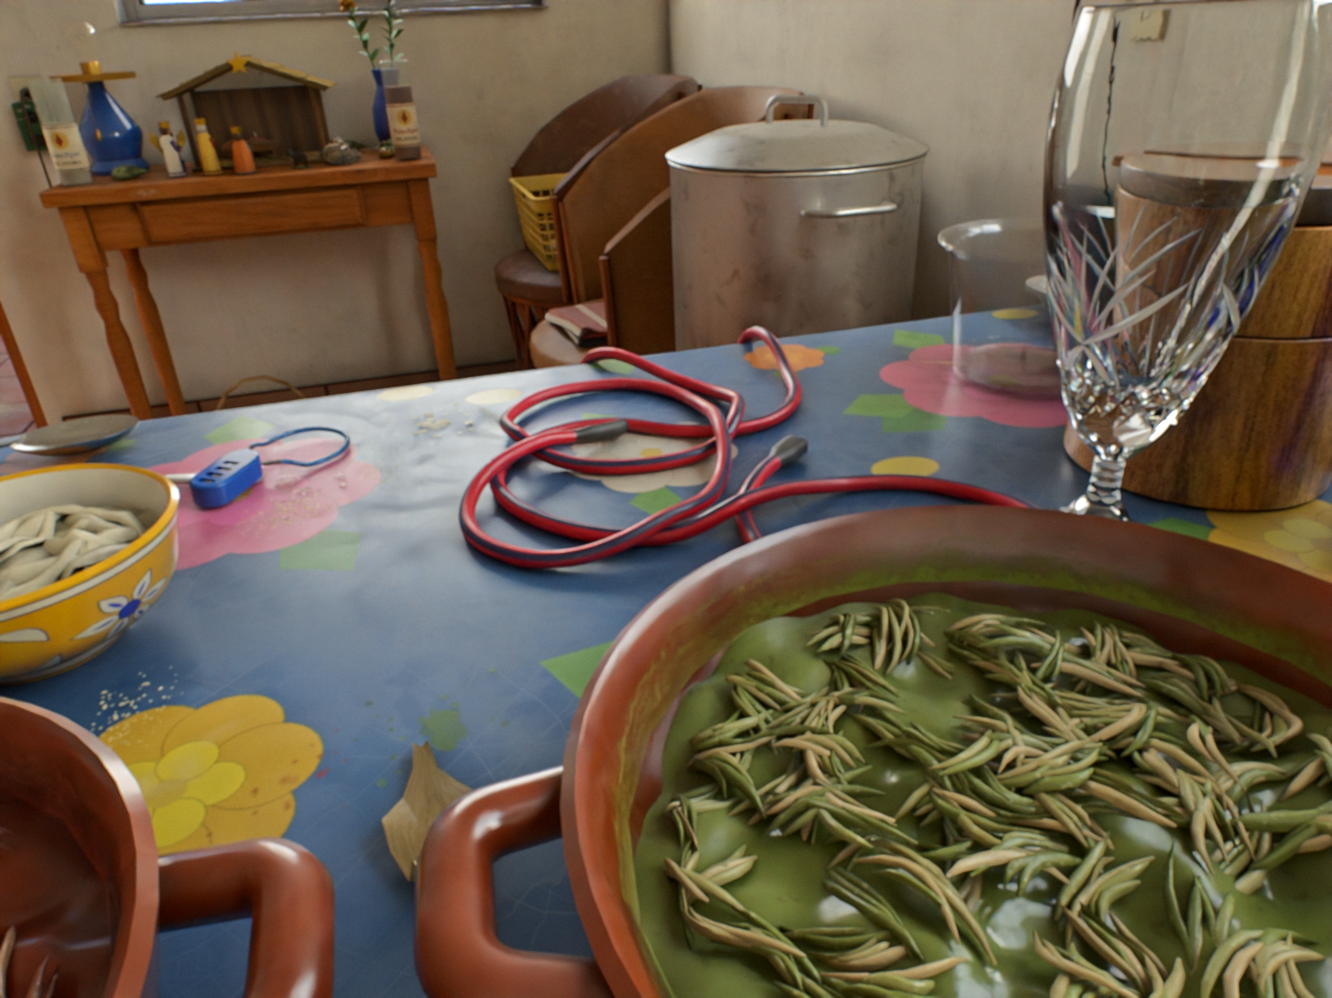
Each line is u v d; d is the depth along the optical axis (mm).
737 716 219
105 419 498
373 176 1992
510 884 228
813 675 233
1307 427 359
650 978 149
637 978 136
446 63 2295
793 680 231
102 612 293
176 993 205
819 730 208
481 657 311
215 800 257
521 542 380
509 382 553
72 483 355
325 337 2512
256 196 1960
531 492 420
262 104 2159
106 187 1870
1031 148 1099
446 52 2285
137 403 2091
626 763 198
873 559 260
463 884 155
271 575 364
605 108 2343
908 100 1343
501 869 232
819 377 539
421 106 2323
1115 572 250
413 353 2597
